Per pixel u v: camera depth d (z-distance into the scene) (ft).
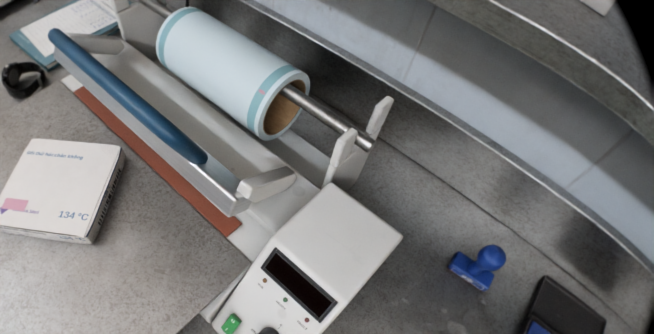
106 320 1.097
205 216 1.299
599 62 0.528
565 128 1.173
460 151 1.521
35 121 1.522
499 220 1.591
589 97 1.046
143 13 1.758
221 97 1.427
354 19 1.549
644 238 1.135
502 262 1.254
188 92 1.577
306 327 1.063
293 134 1.745
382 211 1.607
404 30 1.412
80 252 1.212
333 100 1.898
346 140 1.094
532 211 1.426
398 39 1.459
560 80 1.090
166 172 1.395
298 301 1.063
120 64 1.670
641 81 0.516
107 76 1.029
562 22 0.583
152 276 1.177
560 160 1.258
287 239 1.093
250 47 1.389
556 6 0.615
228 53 1.377
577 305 1.376
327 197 1.176
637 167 1.033
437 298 1.404
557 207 1.324
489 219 1.600
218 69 1.386
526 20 0.580
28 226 1.179
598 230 1.235
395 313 1.370
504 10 0.597
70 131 1.494
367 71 1.617
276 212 1.272
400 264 1.477
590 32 0.578
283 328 1.101
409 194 1.659
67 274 1.169
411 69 1.508
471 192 1.615
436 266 1.475
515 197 1.450
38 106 1.571
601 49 0.550
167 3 2.444
